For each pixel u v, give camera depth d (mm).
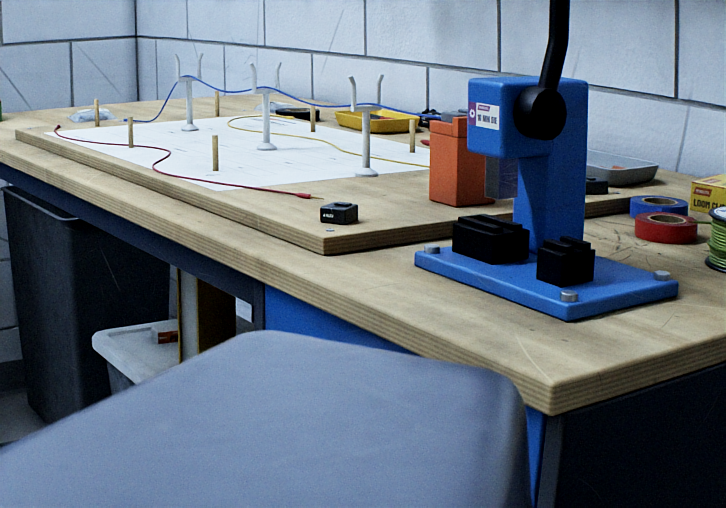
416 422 273
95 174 1480
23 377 3229
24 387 3237
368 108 1300
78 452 263
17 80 3023
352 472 247
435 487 237
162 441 268
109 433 273
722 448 796
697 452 780
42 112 2218
